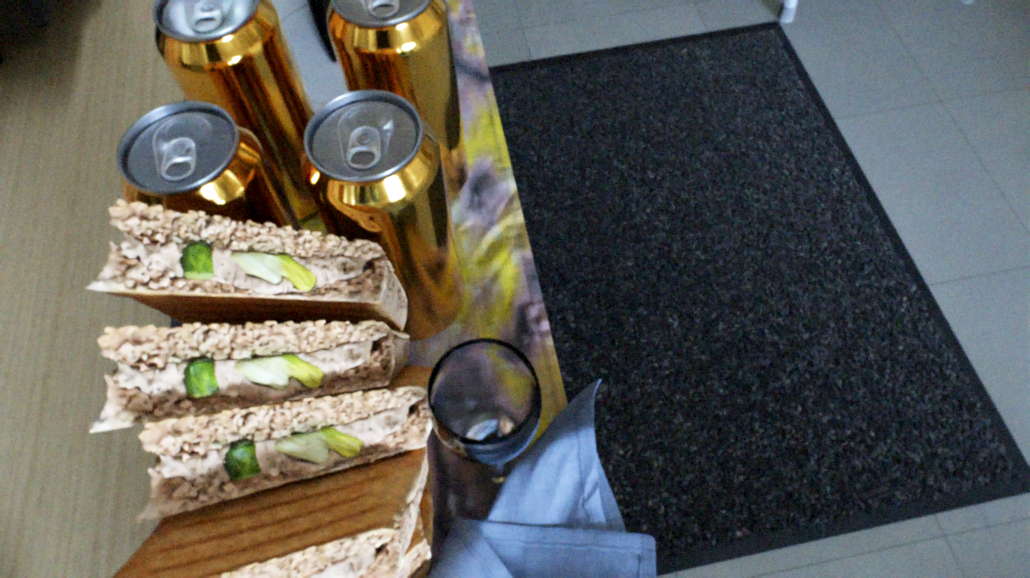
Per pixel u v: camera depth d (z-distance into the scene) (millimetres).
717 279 1438
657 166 1584
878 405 1300
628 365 1349
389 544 278
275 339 303
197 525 287
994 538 1187
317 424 302
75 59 586
